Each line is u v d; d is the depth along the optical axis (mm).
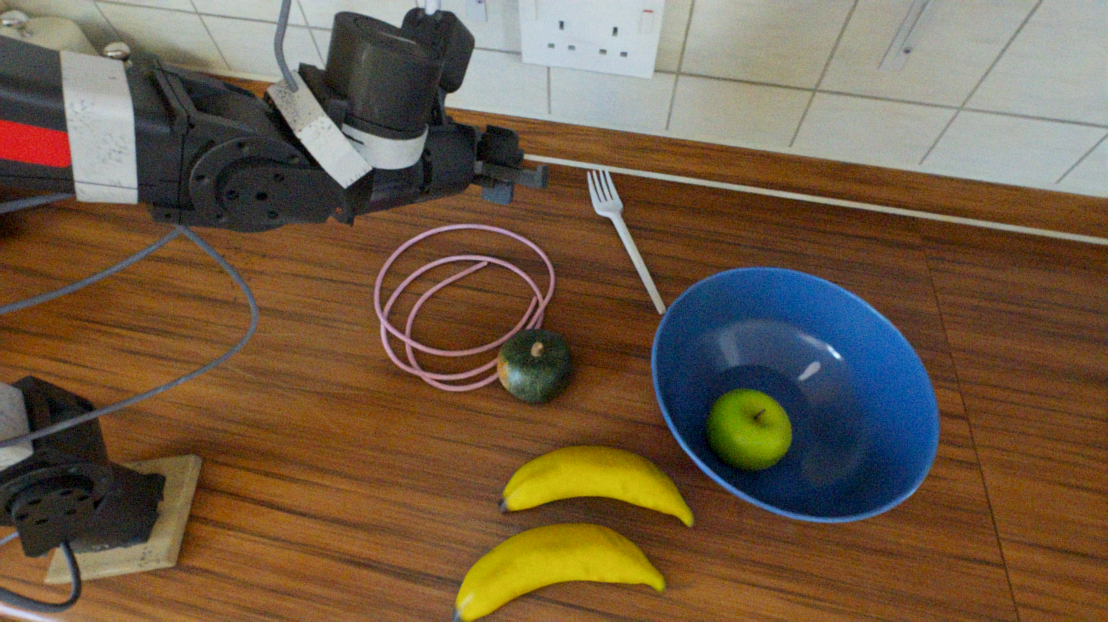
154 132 228
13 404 303
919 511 436
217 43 658
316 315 543
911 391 424
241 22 626
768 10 495
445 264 585
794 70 536
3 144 200
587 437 470
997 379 509
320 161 277
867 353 463
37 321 535
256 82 685
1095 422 484
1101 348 531
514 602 394
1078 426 482
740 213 637
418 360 514
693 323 488
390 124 292
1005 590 403
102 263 580
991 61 491
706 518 431
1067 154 550
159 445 461
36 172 212
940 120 548
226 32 642
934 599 399
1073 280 583
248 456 456
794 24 500
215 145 245
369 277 573
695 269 585
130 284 563
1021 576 408
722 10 503
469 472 450
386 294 560
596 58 537
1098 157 545
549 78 602
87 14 663
